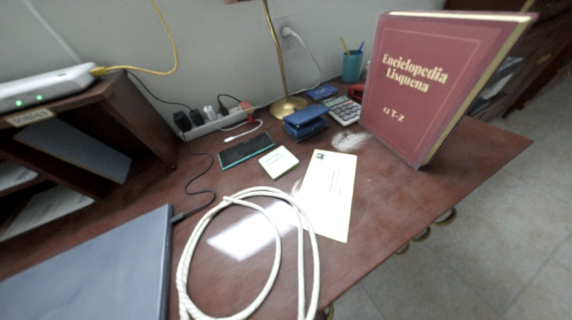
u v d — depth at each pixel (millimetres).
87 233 346
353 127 467
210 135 541
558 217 868
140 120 378
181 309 229
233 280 251
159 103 499
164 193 393
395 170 348
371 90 382
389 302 735
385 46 309
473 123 412
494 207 945
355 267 241
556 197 936
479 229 880
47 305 246
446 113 251
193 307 229
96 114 424
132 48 406
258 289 239
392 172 345
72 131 395
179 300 243
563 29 789
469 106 246
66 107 278
